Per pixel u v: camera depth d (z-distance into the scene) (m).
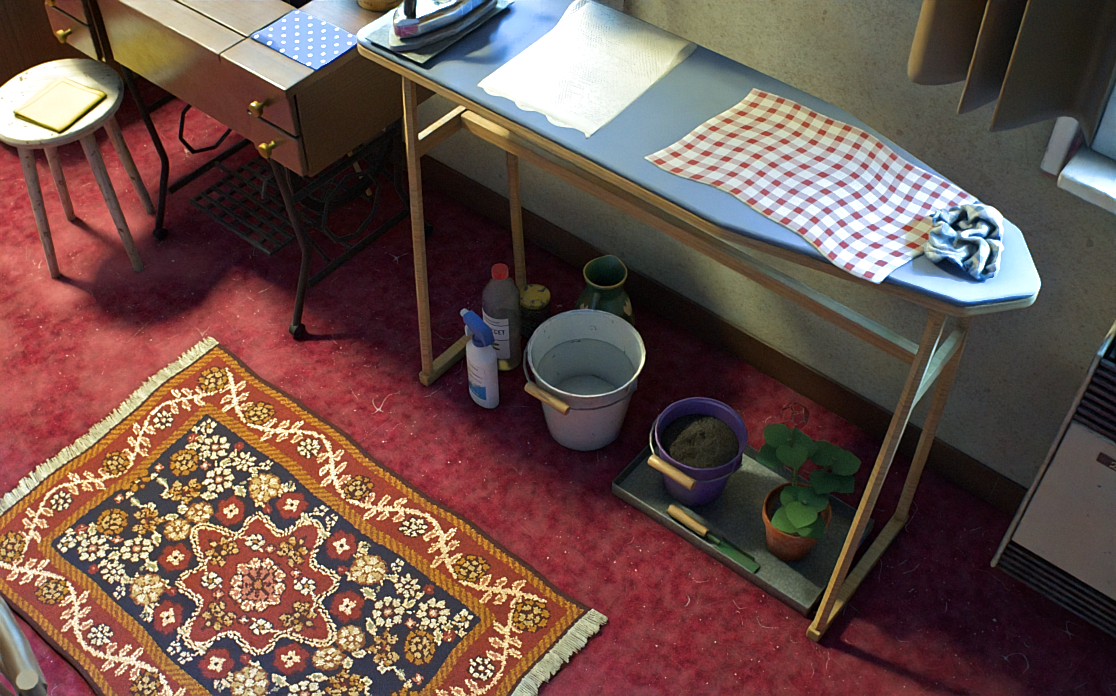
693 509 2.363
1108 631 2.006
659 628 2.185
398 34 1.918
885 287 1.606
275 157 2.226
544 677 2.107
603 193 2.063
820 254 1.623
